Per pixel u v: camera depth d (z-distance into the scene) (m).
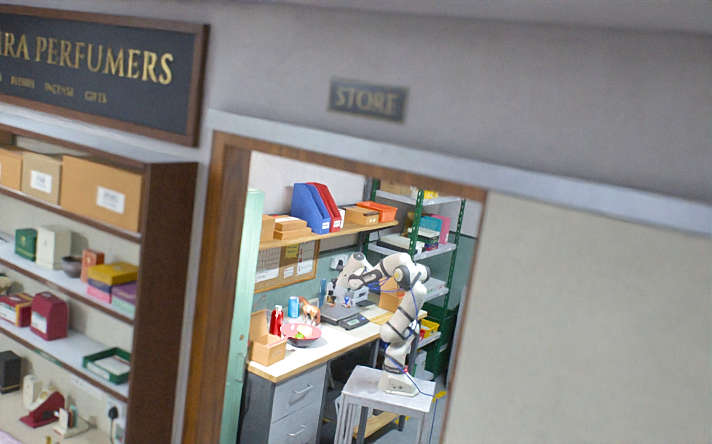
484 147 1.699
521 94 1.636
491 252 1.649
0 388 2.823
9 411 2.697
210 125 2.132
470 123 1.715
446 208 5.908
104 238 2.551
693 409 1.424
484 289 1.667
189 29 2.201
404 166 1.756
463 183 1.731
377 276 3.772
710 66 1.408
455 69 1.726
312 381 3.682
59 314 2.569
